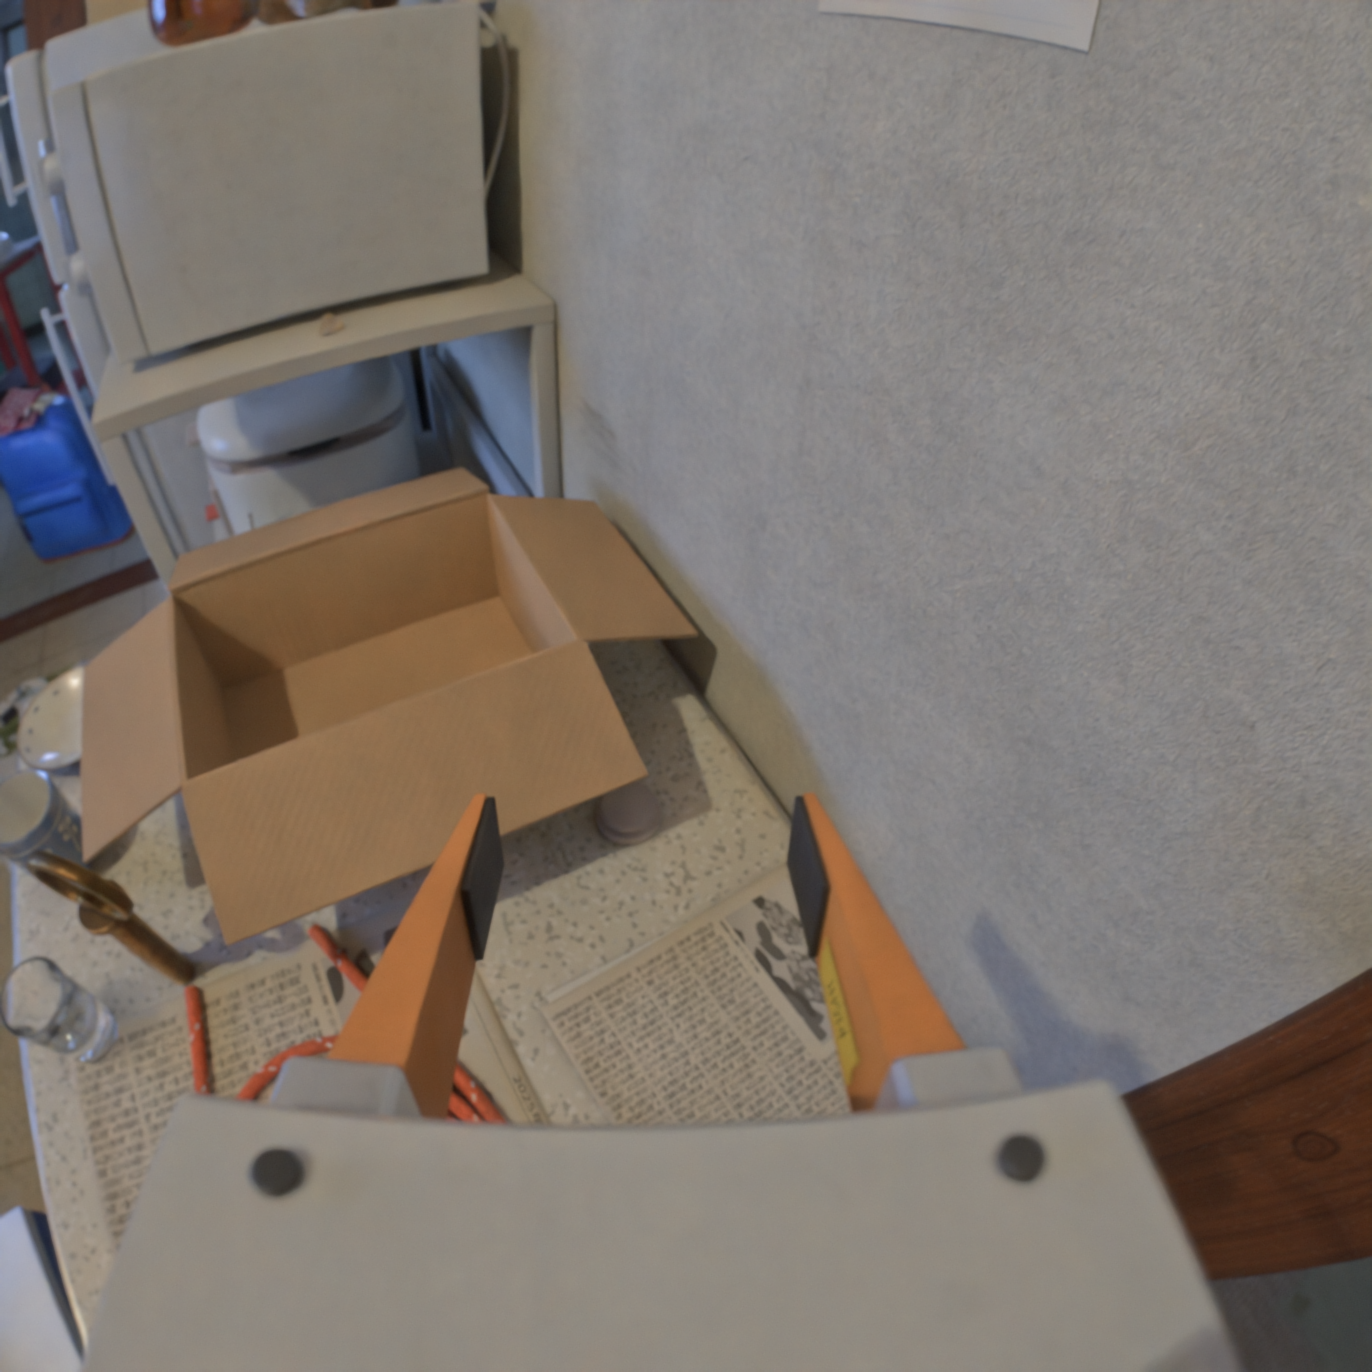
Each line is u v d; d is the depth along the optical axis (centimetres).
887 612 38.5
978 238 24.5
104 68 57.2
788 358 37.6
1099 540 25.5
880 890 48.9
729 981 46.8
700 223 39.4
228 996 42.4
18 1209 36.8
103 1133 35.0
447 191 55.0
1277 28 11.5
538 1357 5.5
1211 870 25.3
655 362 50.5
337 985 44.1
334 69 42.2
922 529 33.9
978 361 27.2
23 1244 35.1
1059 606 28.3
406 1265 6.1
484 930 15.3
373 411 89.4
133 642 47.0
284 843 38.8
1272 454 18.3
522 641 63.6
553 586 52.0
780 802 58.1
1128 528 24.1
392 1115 9.1
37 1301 32.6
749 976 47.1
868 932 13.3
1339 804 19.7
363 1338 5.4
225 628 53.4
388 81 45.1
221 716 53.1
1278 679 20.7
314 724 56.1
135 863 47.3
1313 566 18.4
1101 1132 7.6
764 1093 42.3
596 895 50.3
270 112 42.2
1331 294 14.6
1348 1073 20.1
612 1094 41.5
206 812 38.1
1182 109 15.5
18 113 53.6
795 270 34.2
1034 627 29.9
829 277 32.4
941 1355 5.5
